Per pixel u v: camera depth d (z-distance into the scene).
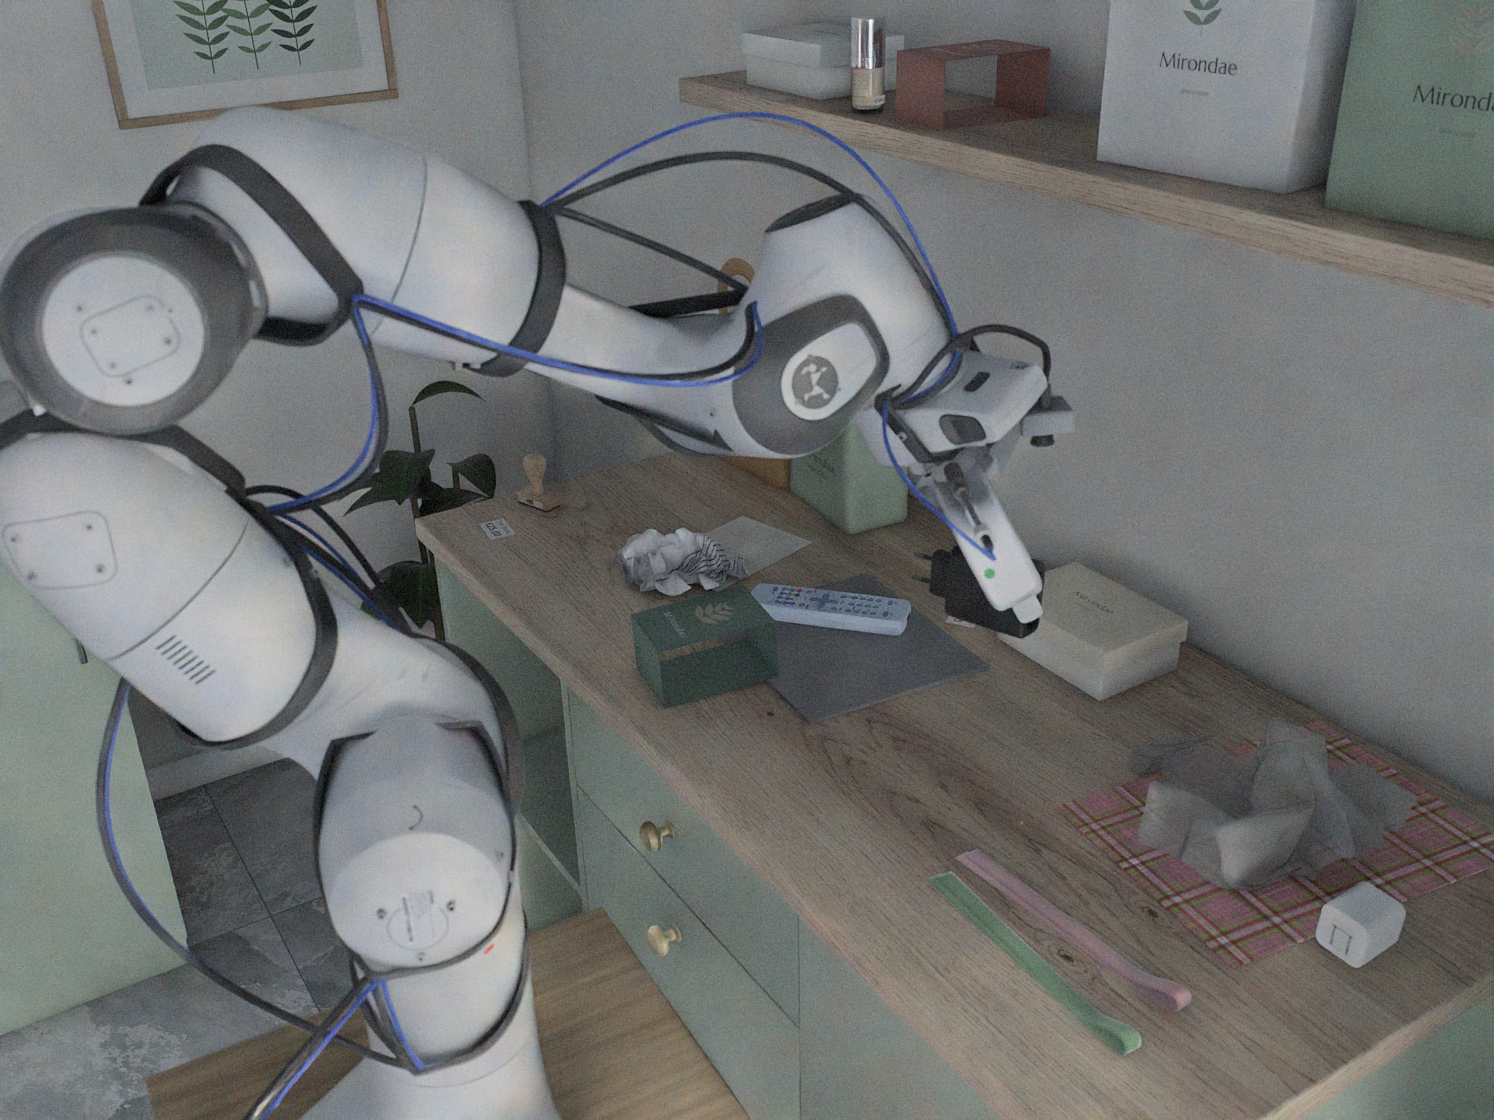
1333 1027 1.108
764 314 0.895
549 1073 1.119
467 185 0.787
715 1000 1.554
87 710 2.155
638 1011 1.174
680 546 1.776
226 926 2.565
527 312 0.833
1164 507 1.616
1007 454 0.993
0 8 2.277
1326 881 1.253
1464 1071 1.206
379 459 0.818
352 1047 0.899
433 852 0.775
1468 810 1.339
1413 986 1.144
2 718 2.092
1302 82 1.176
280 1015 0.893
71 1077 2.266
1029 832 1.328
